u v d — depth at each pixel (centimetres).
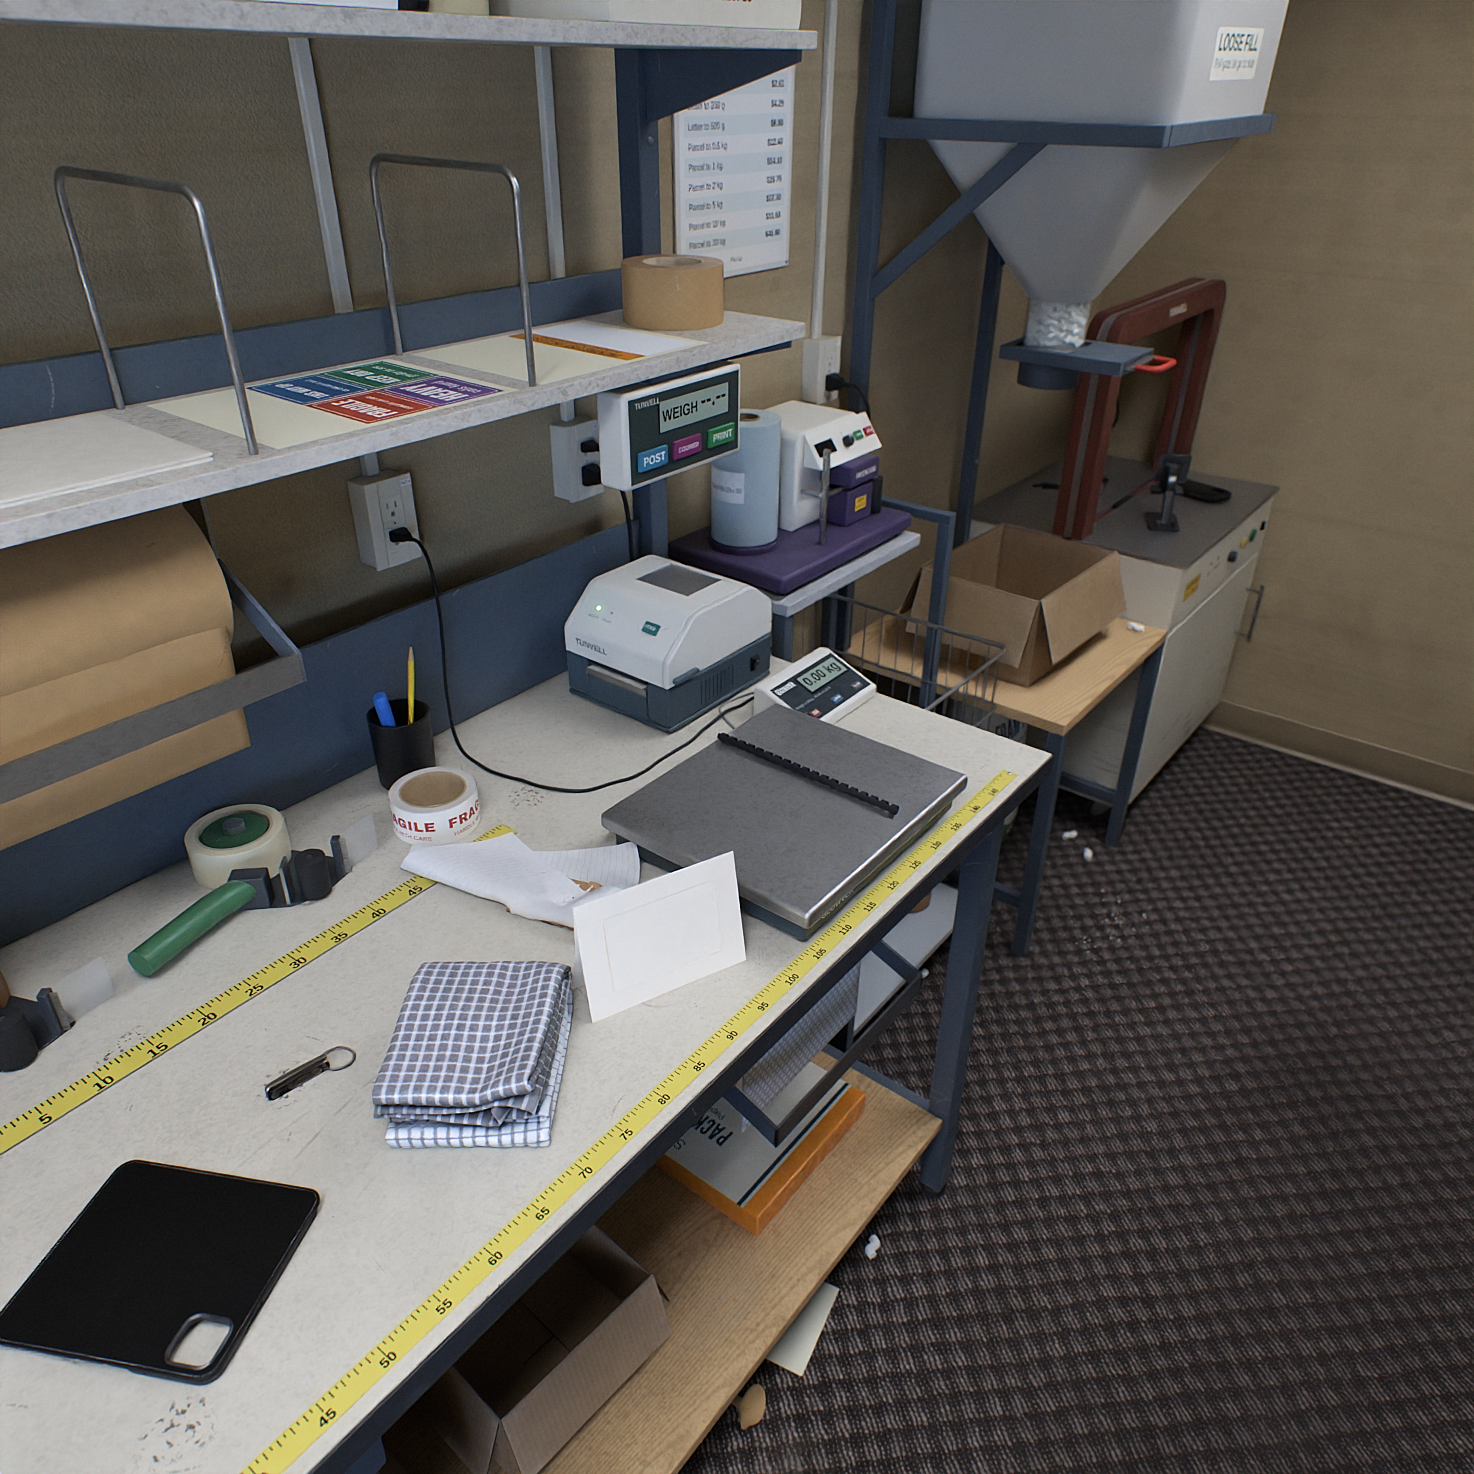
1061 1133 211.6
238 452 97.2
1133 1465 162.5
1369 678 309.4
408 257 140.2
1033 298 216.1
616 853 133.1
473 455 157.8
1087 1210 197.6
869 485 199.1
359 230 134.0
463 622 155.4
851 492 195.1
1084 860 284.5
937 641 228.7
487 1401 148.3
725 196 180.5
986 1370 173.5
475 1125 97.7
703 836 128.2
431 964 108.6
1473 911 269.3
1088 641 255.1
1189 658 286.1
